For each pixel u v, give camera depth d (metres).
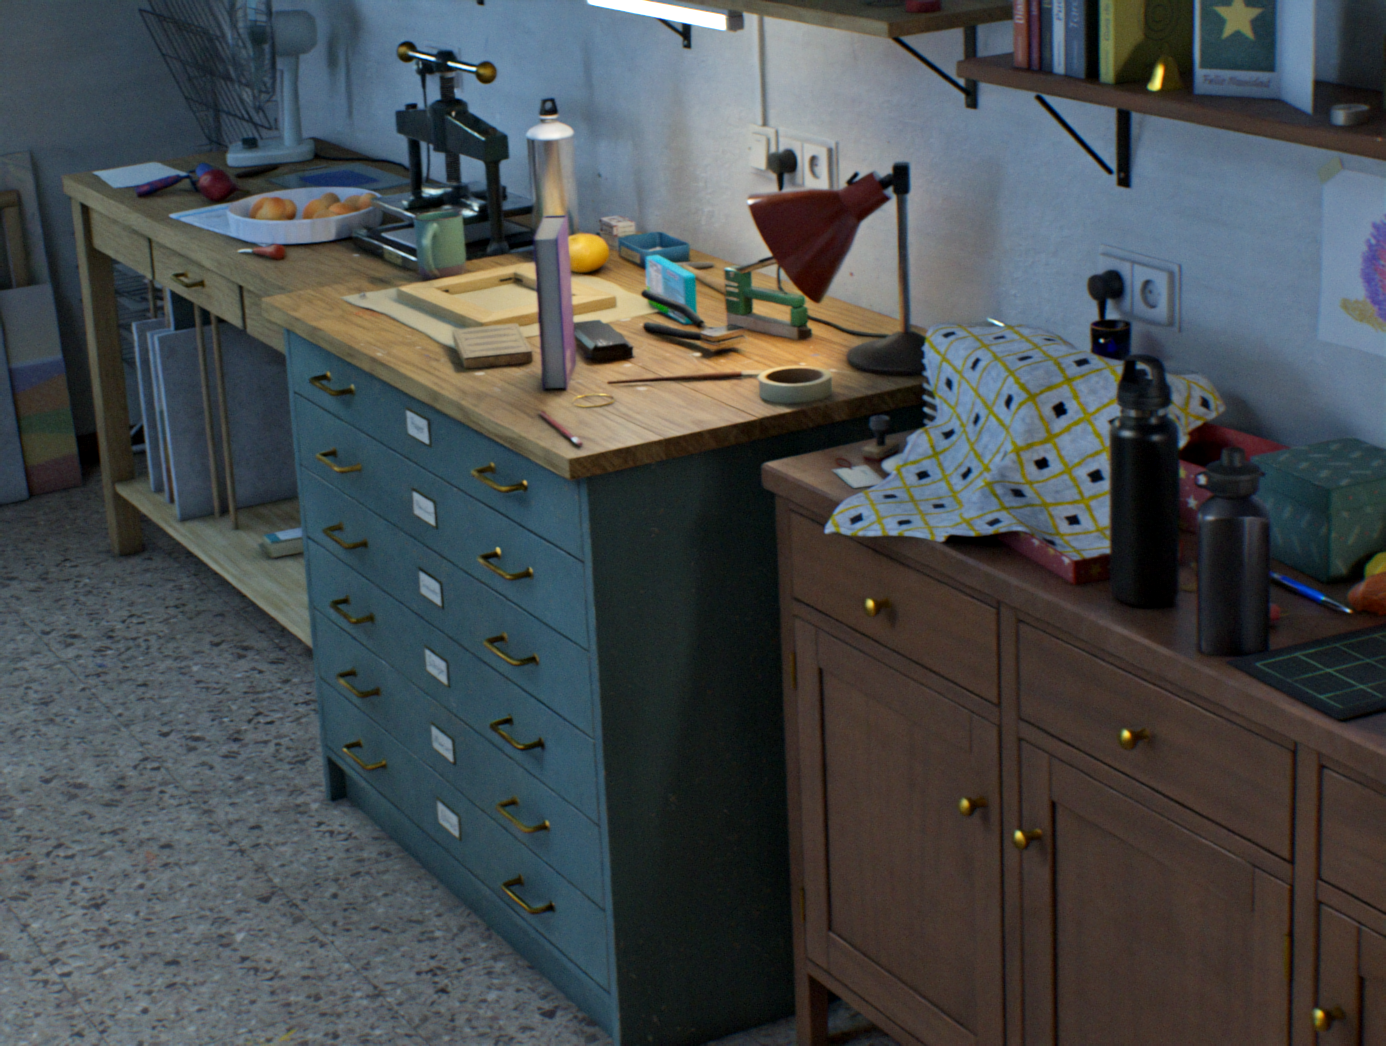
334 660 4.458
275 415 5.656
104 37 6.451
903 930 3.407
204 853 4.444
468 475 3.799
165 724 4.992
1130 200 3.441
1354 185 3.066
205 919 4.212
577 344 3.957
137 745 4.905
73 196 5.713
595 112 4.760
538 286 3.688
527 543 3.654
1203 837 2.804
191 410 5.573
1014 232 3.682
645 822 3.609
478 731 3.937
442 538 3.930
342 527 4.304
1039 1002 3.138
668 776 3.609
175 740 4.915
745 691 3.634
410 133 4.818
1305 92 2.907
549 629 3.639
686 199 4.513
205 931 4.173
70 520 6.219
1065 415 3.210
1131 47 3.152
